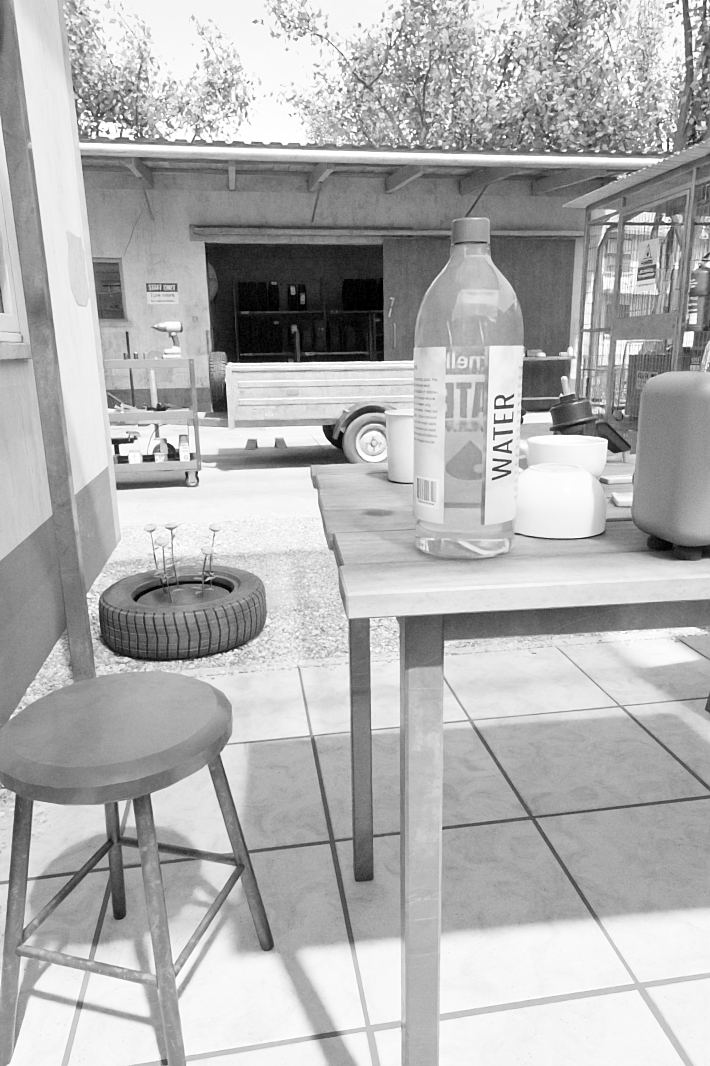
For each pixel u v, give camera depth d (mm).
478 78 20424
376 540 715
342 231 9728
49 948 1181
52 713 970
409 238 9897
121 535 3835
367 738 1239
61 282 2784
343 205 9730
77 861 1381
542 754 1711
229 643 2299
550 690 2027
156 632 2213
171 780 866
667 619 643
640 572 598
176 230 9478
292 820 1486
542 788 1579
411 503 875
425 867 674
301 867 1352
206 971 1131
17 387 2153
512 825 1460
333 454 6666
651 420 631
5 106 1641
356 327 14490
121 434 8575
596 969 1124
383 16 18159
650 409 631
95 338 3385
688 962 1134
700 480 596
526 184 10044
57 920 1238
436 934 694
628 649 2294
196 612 2232
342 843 1414
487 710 1920
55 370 1794
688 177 5979
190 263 9602
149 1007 1071
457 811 1508
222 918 1235
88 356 3202
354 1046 1006
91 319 3319
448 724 1856
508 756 1704
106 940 1194
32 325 1759
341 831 1449
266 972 1127
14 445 2091
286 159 7556
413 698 630
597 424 1115
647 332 6190
